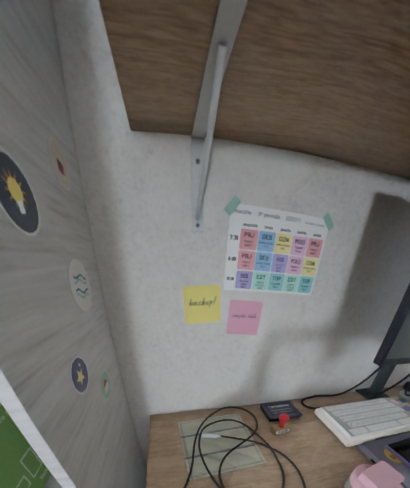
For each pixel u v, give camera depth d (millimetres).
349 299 435
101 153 242
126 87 169
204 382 488
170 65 148
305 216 329
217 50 132
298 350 487
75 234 233
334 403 554
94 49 185
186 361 448
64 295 204
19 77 124
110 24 113
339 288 416
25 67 129
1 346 119
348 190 315
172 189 280
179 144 251
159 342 413
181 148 254
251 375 503
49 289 176
